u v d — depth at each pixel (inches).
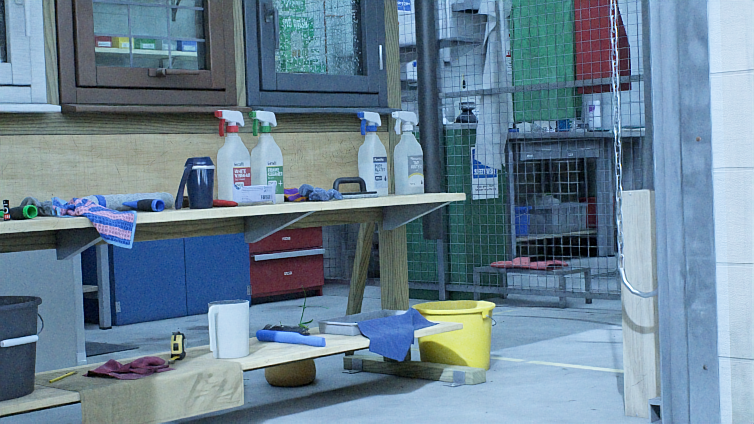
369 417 137.84
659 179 120.60
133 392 119.93
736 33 112.54
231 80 143.97
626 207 131.89
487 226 241.50
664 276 121.19
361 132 152.41
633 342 132.15
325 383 160.77
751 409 113.43
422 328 151.97
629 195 131.55
